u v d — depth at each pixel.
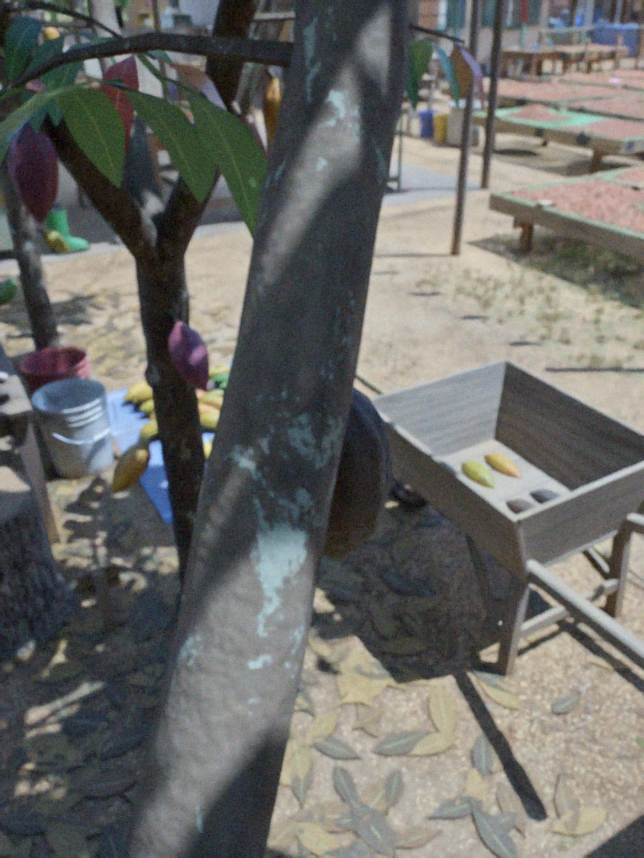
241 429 0.397
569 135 8.326
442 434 2.614
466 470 2.526
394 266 5.655
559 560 2.159
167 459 2.101
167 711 0.412
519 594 2.101
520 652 2.330
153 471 3.240
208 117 0.636
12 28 1.065
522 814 1.864
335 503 0.511
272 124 1.726
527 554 2.029
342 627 2.422
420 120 10.533
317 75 0.390
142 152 1.741
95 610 2.512
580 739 2.056
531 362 4.149
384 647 2.348
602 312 4.792
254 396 0.396
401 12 0.405
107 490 3.125
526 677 2.244
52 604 2.413
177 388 1.954
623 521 2.243
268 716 0.400
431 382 2.556
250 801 0.397
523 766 1.979
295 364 0.390
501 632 2.212
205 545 0.410
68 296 5.171
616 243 5.005
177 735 0.401
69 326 4.681
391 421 2.324
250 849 0.401
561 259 5.749
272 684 0.400
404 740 2.055
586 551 2.458
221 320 4.753
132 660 2.314
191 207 1.616
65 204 7.477
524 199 5.762
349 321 0.408
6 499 2.227
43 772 1.981
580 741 2.050
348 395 0.428
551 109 9.872
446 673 2.261
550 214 5.453
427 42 1.491
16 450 3.411
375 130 0.401
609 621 1.773
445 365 4.136
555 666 2.279
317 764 1.999
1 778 1.974
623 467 2.291
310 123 0.389
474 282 5.319
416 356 4.244
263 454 0.393
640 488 2.163
